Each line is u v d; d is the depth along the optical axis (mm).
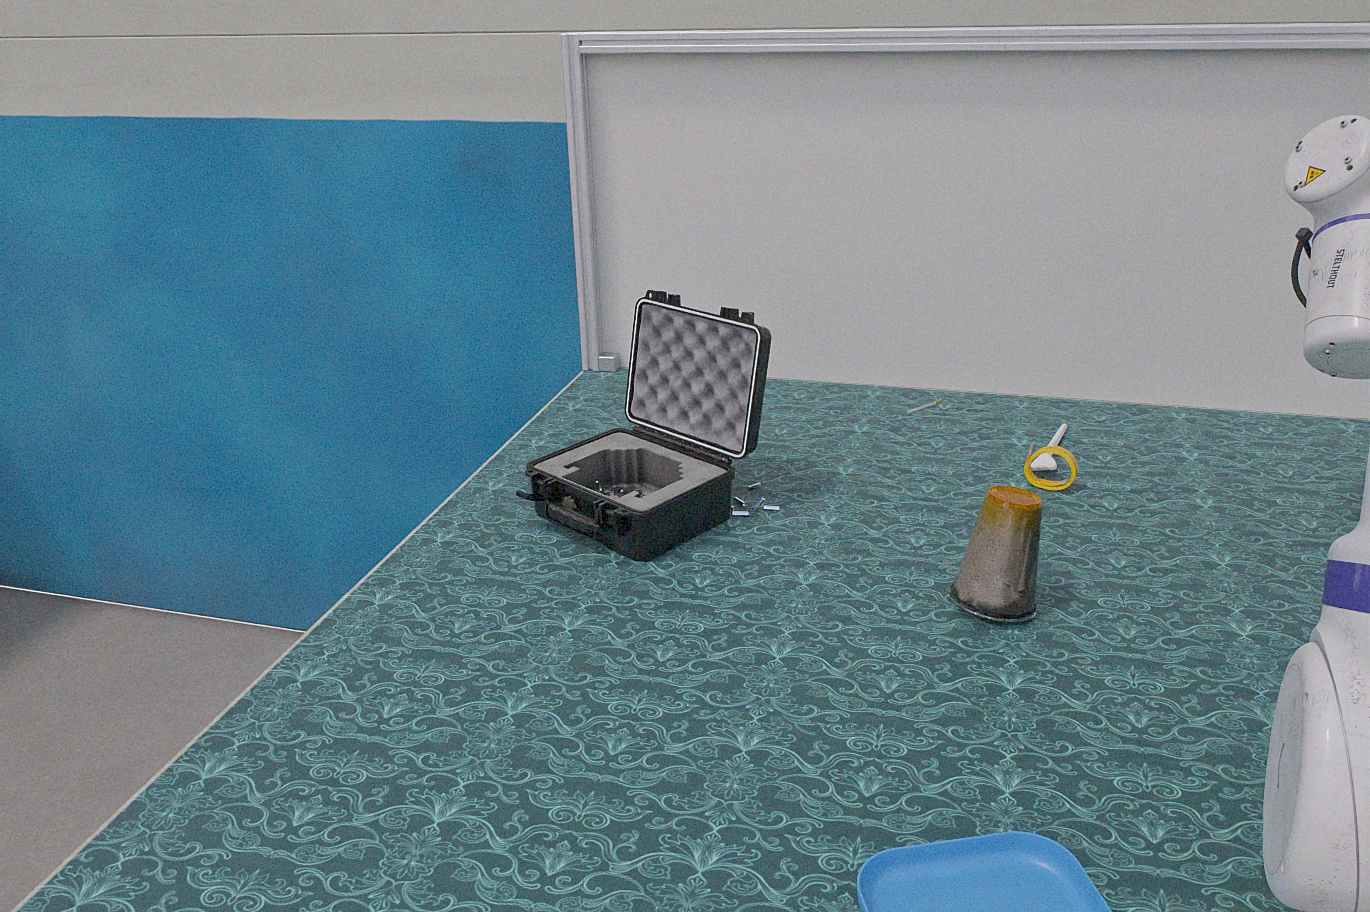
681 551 1388
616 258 1933
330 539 2628
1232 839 921
